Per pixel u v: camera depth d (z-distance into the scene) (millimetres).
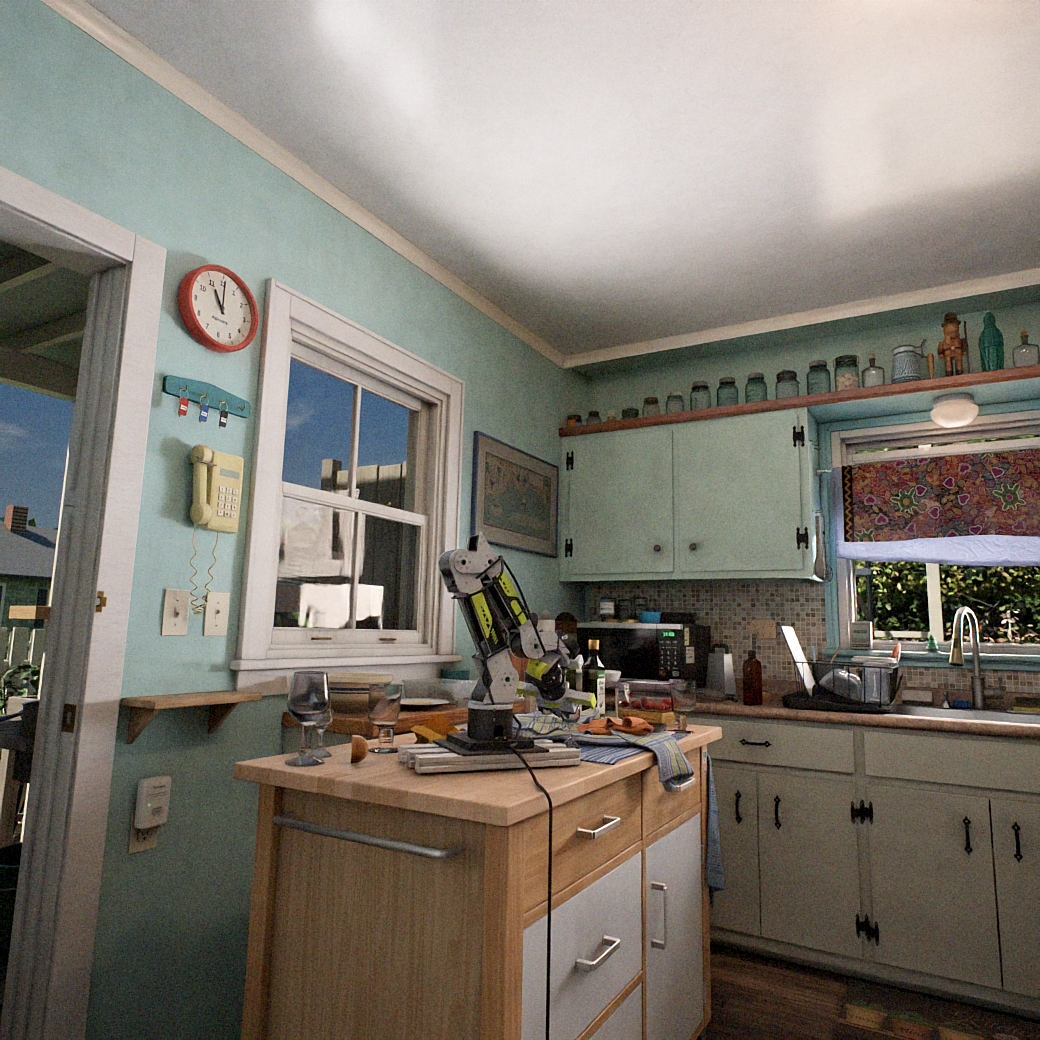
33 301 3081
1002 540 2931
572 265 2875
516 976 1204
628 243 2704
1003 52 1790
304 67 1891
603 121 2064
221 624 1955
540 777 1400
